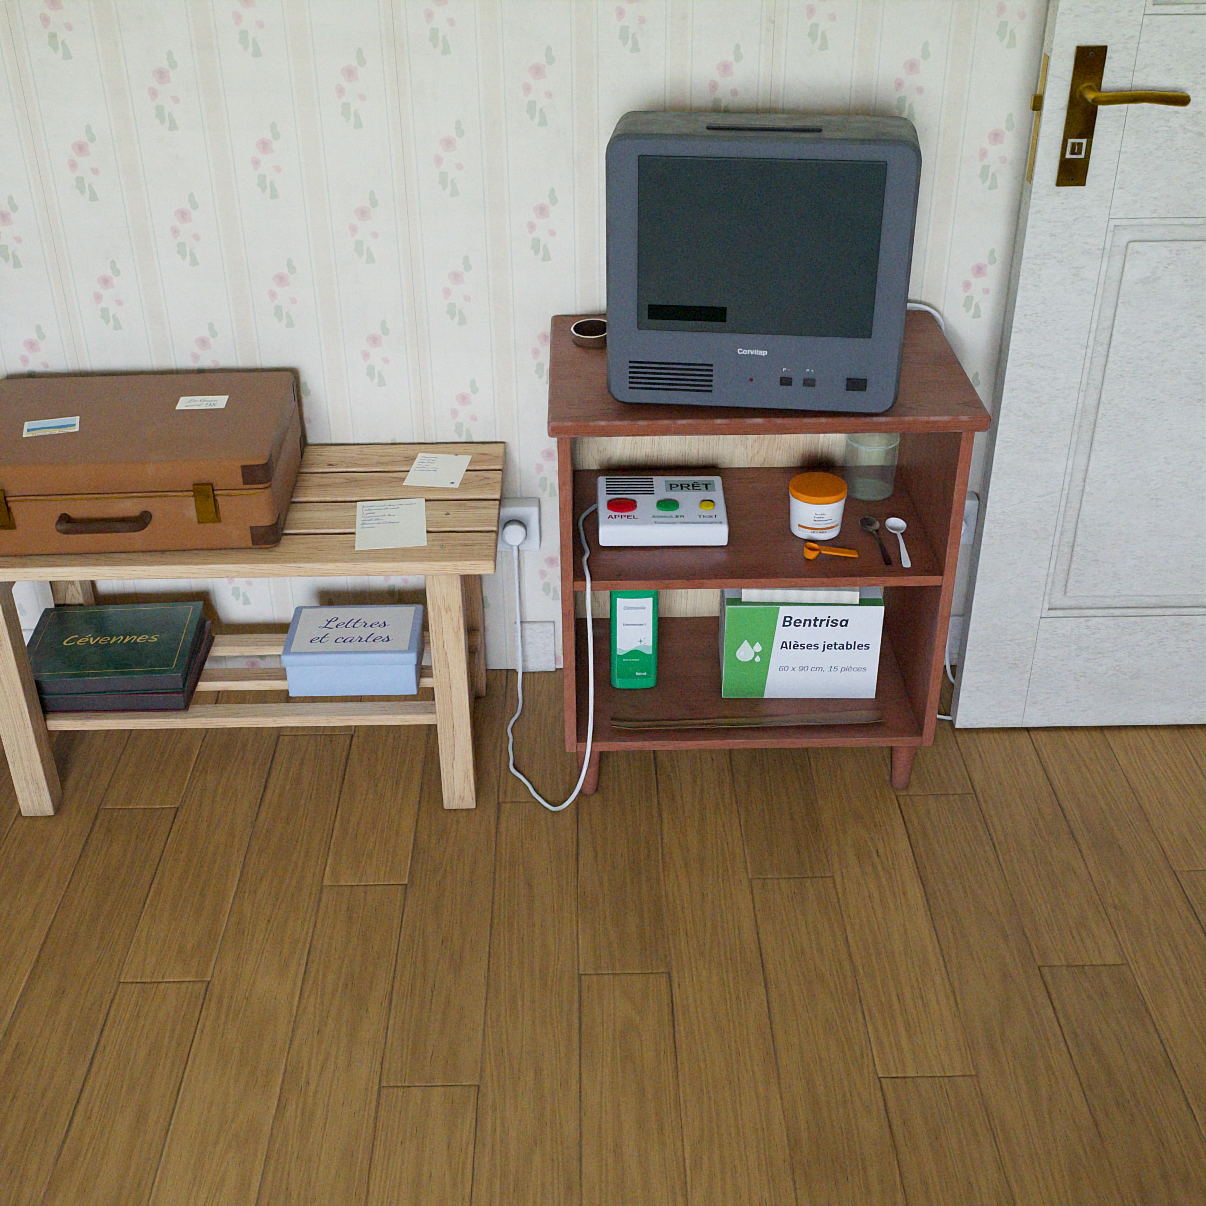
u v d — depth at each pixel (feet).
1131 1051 6.223
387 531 7.035
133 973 6.648
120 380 7.426
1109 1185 5.671
